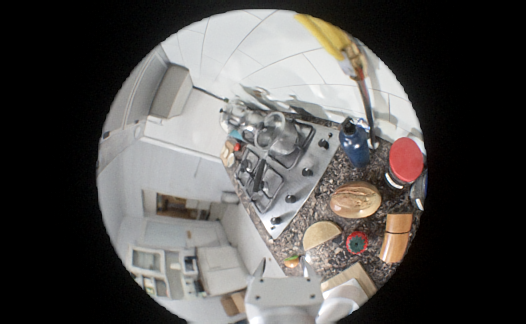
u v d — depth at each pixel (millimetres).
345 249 257
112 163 858
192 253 1618
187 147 1107
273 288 109
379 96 123
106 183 715
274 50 171
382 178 225
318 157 404
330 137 377
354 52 62
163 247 1509
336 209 268
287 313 67
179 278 1263
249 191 695
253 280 126
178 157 1716
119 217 1109
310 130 434
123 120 202
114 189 981
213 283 1253
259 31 119
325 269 278
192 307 884
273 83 343
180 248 1732
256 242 1834
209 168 2102
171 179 1811
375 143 246
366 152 210
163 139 931
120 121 184
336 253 274
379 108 151
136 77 150
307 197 406
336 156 355
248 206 680
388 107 125
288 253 405
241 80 422
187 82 548
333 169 356
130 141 319
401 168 116
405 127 117
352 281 185
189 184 2042
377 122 196
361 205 210
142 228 1490
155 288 709
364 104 143
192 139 1095
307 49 131
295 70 218
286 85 318
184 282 1246
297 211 424
